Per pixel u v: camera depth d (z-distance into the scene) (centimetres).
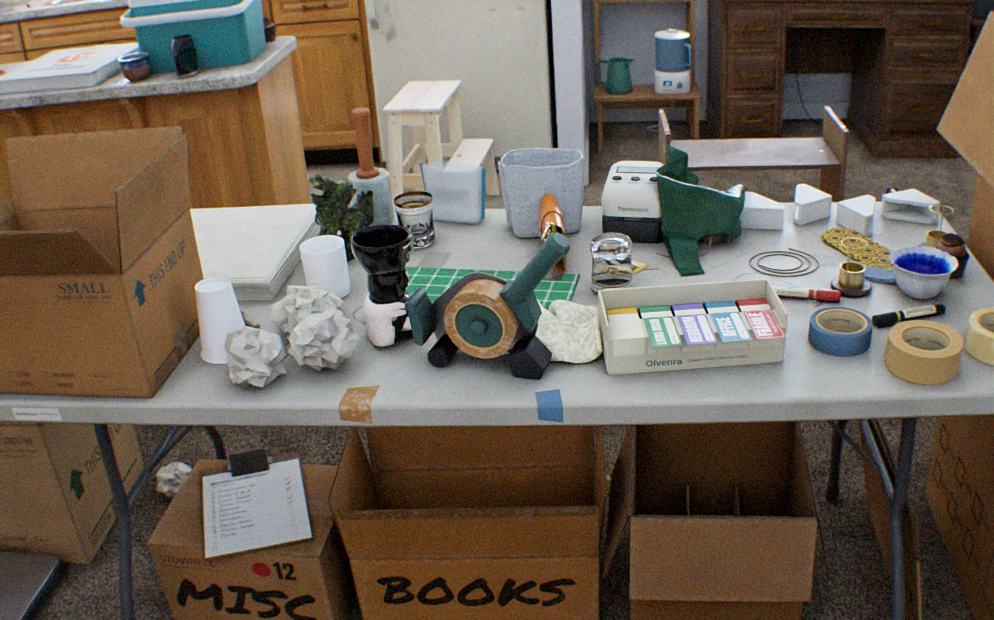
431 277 183.4
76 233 129.3
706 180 424.5
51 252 135.0
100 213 166.7
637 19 479.2
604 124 501.5
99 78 274.4
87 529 224.3
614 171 196.4
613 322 152.1
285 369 157.3
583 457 218.3
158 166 148.4
